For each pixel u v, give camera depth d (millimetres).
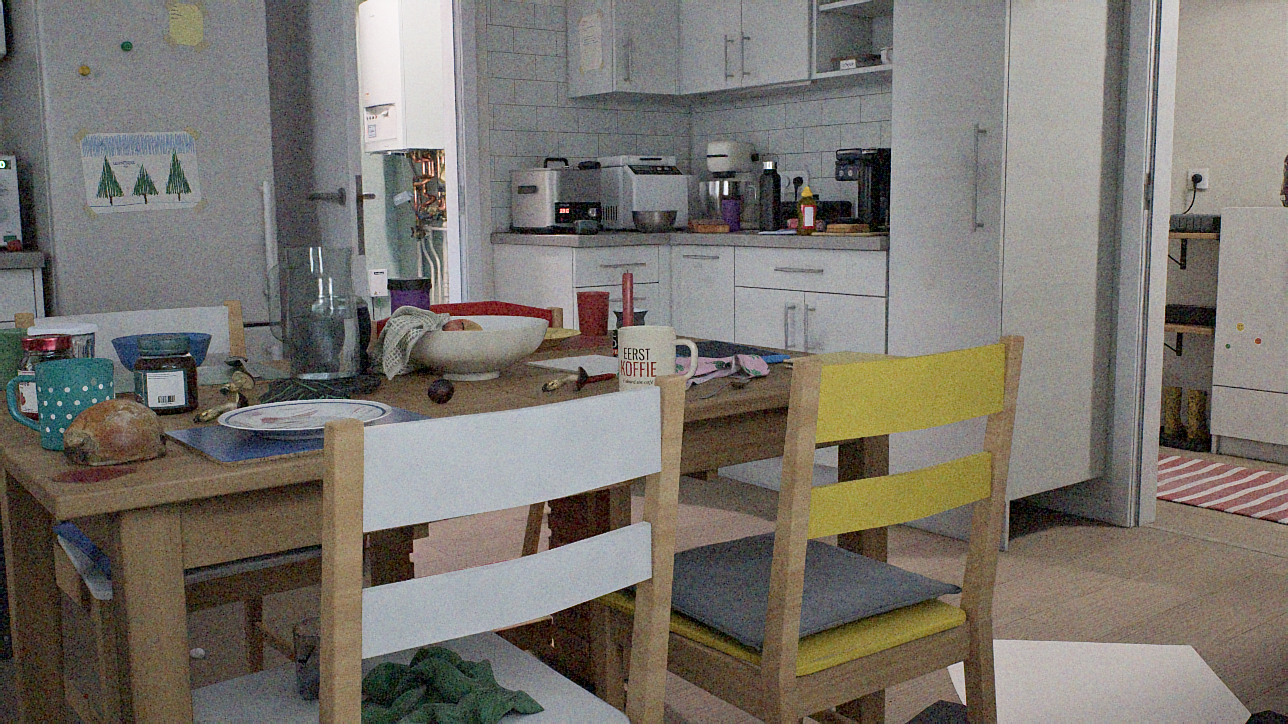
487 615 1108
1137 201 3534
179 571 1228
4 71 3431
